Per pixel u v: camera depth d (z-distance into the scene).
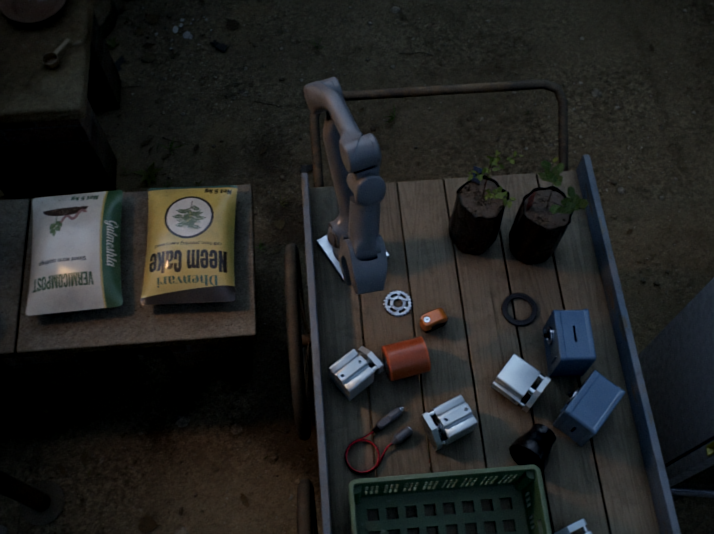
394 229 2.099
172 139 3.124
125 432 2.630
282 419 2.660
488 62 3.302
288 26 3.367
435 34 3.362
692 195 3.048
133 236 2.395
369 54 3.312
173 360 2.741
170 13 3.390
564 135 2.173
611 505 1.810
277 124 3.158
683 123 3.186
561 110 2.162
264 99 3.208
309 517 1.996
